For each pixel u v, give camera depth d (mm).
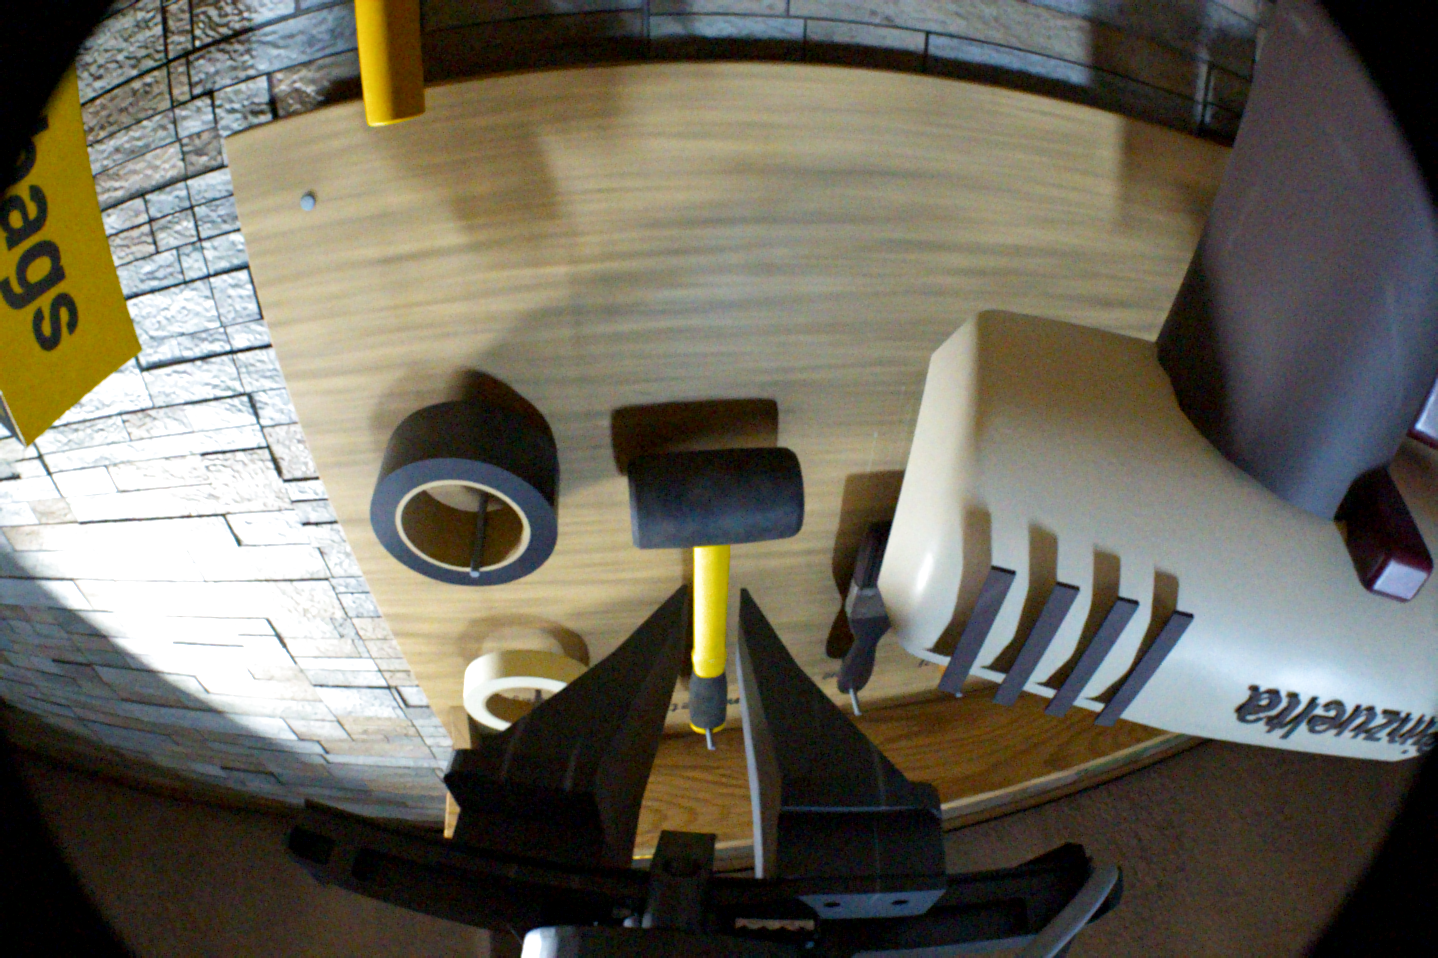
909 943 104
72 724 673
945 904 106
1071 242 379
